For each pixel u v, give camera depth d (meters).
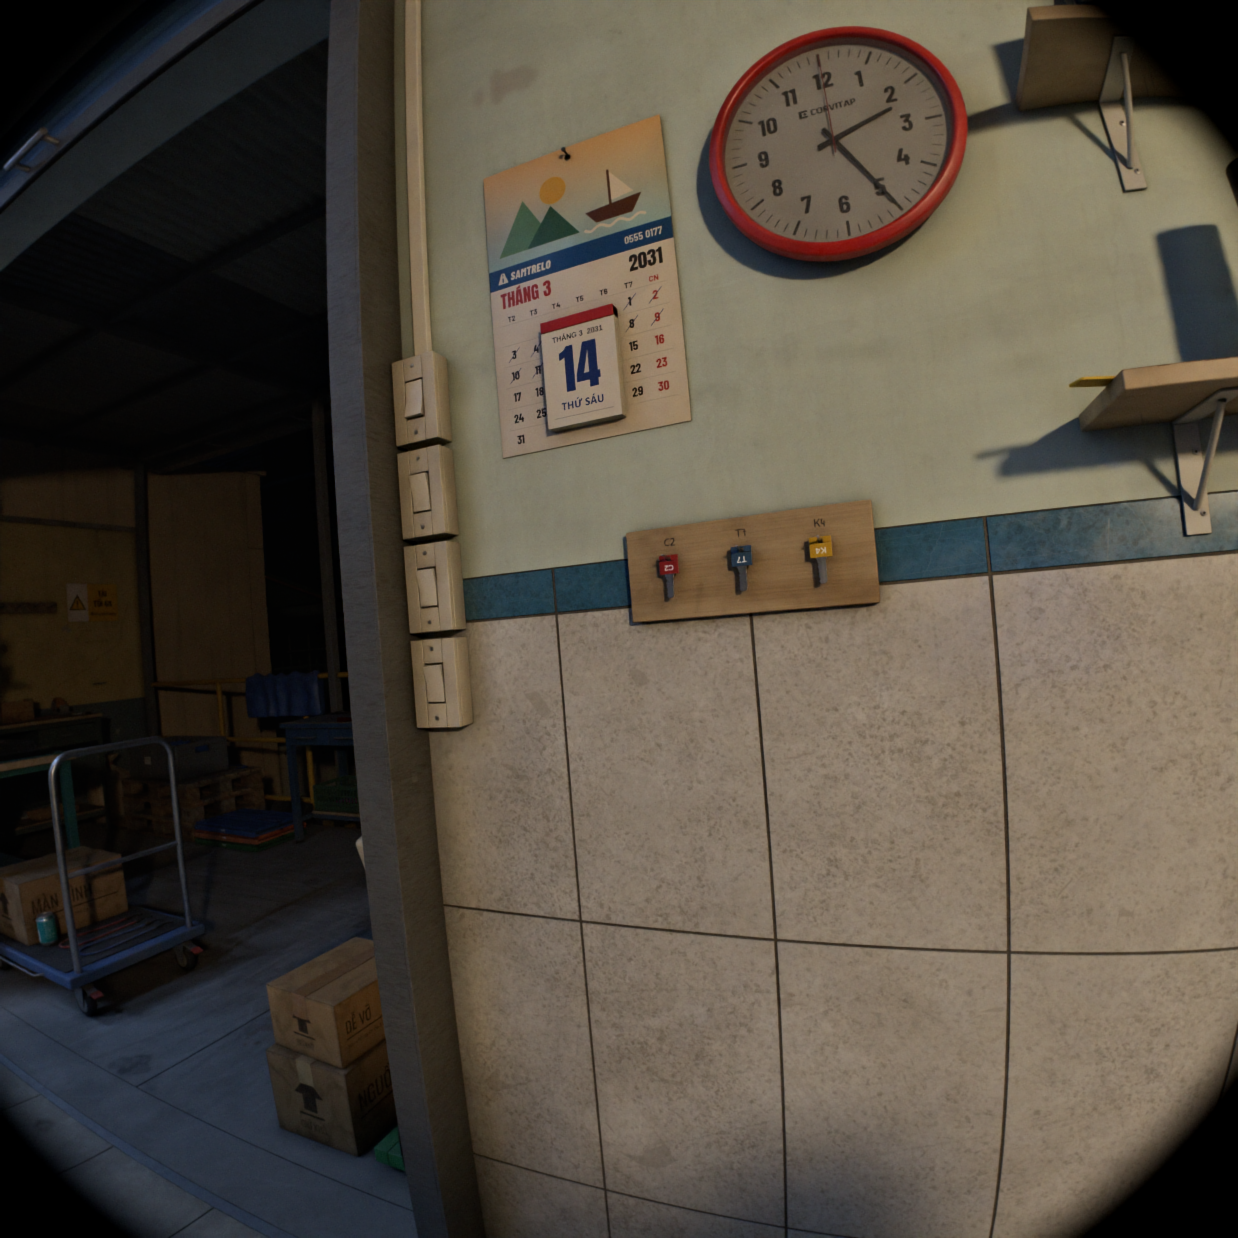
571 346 0.835
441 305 0.936
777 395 0.756
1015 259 0.654
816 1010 0.747
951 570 0.689
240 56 1.305
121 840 4.252
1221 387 0.488
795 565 0.738
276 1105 1.513
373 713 0.882
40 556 4.722
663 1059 0.821
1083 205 0.624
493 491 0.906
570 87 0.853
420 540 0.947
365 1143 1.443
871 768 0.723
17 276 2.701
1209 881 0.590
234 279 3.100
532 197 0.871
